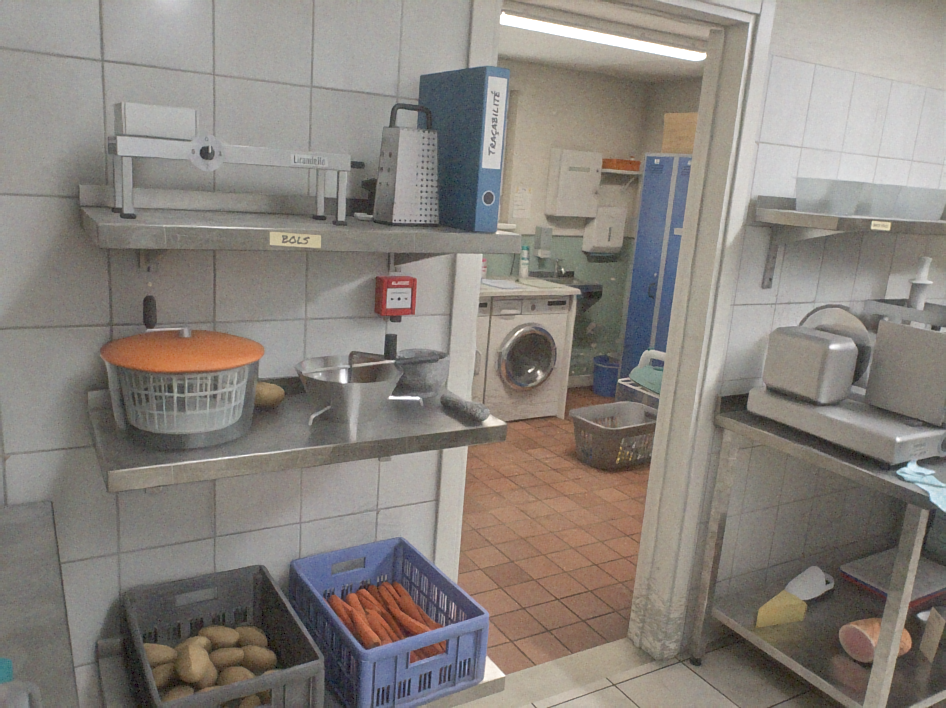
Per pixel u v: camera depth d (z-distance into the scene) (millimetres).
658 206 5133
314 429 1530
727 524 2705
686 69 4995
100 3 1414
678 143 5069
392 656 1516
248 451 1392
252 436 1467
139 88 1478
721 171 2327
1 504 1527
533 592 3061
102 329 1545
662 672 2621
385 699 1541
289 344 1748
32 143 1412
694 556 2655
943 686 2296
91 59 1428
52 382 1522
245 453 1382
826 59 2406
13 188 1414
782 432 2341
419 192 1560
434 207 1586
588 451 4459
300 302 1737
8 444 1508
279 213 1638
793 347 2312
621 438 4362
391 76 1721
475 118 1518
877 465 2113
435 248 1479
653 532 2646
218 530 1767
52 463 1556
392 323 1865
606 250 5822
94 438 1437
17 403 1499
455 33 1772
